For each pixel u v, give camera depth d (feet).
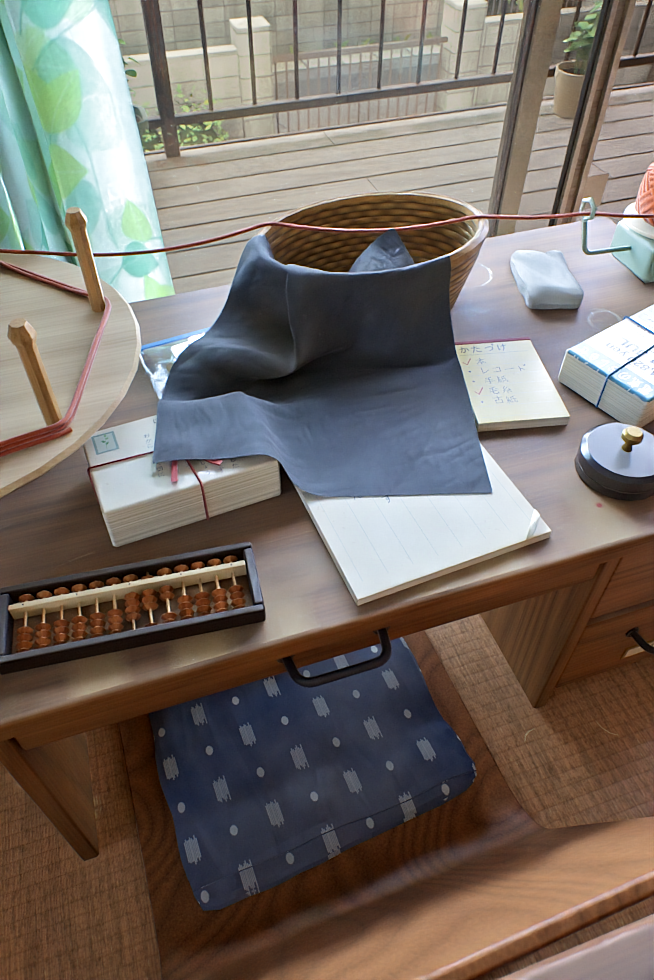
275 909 2.286
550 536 1.928
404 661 2.819
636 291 2.746
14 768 1.847
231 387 2.340
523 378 2.333
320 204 2.609
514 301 2.706
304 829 2.389
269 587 1.822
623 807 2.552
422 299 2.367
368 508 1.963
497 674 2.913
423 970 1.103
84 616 1.768
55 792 2.061
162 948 2.224
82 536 1.942
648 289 2.755
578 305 2.637
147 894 2.375
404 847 2.418
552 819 2.526
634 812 2.540
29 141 2.608
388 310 2.349
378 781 2.497
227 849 2.347
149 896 2.341
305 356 2.291
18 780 1.898
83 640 1.658
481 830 2.431
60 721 1.633
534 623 2.620
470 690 2.866
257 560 1.881
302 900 2.300
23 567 1.872
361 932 1.715
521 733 2.742
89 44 2.545
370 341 2.432
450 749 2.566
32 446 1.800
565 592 2.352
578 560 1.892
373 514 1.948
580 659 2.594
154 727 2.671
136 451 1.954
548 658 2.578
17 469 1.745
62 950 2.268
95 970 2.231
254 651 1.707
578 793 2.586
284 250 2.612
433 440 2.140
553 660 2.545
